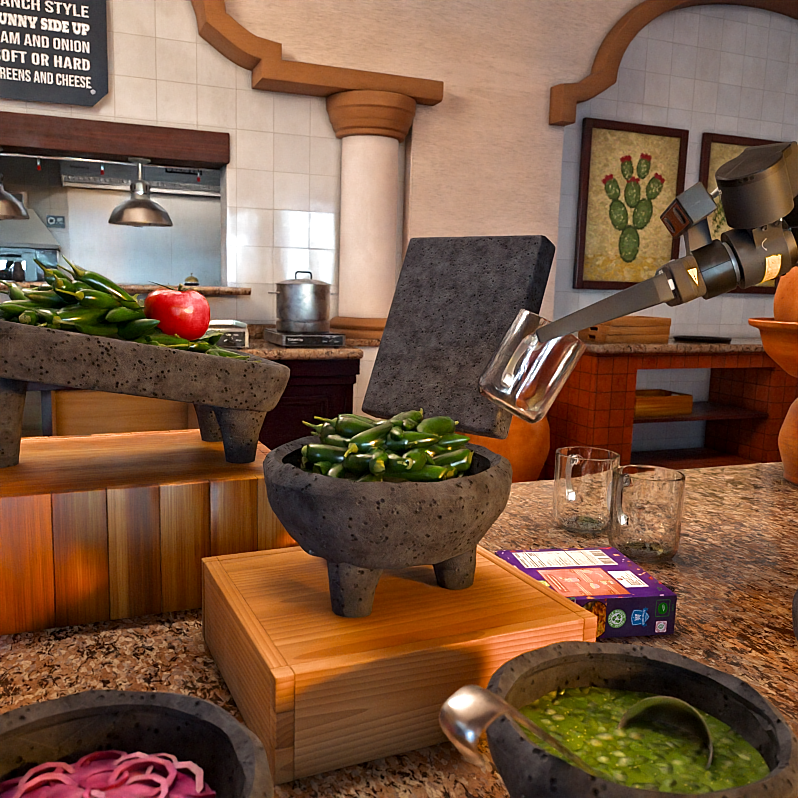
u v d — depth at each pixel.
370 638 0.522
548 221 4.783
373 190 4.234
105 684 0.589
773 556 0.918
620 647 0.464
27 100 3.693
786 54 5.397
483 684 0.533
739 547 0.947
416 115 4.371
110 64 3.853
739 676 0.629
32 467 0.751
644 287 0.729
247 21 3.965
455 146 4.485
